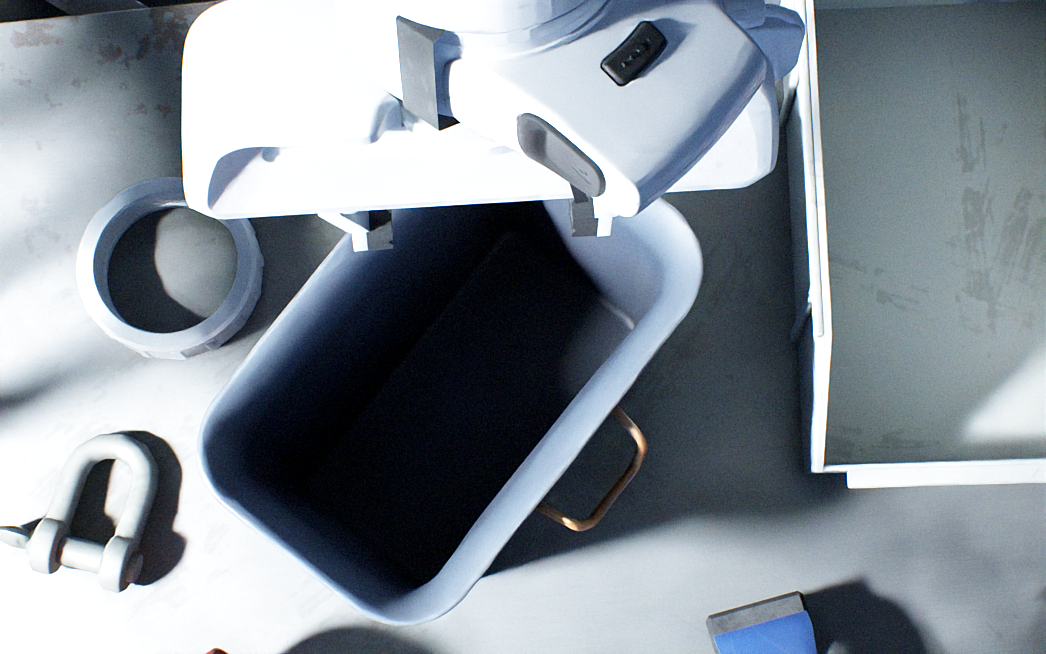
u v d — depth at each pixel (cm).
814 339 90.5
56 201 101.2
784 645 91.5
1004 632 95.3
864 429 97.1
